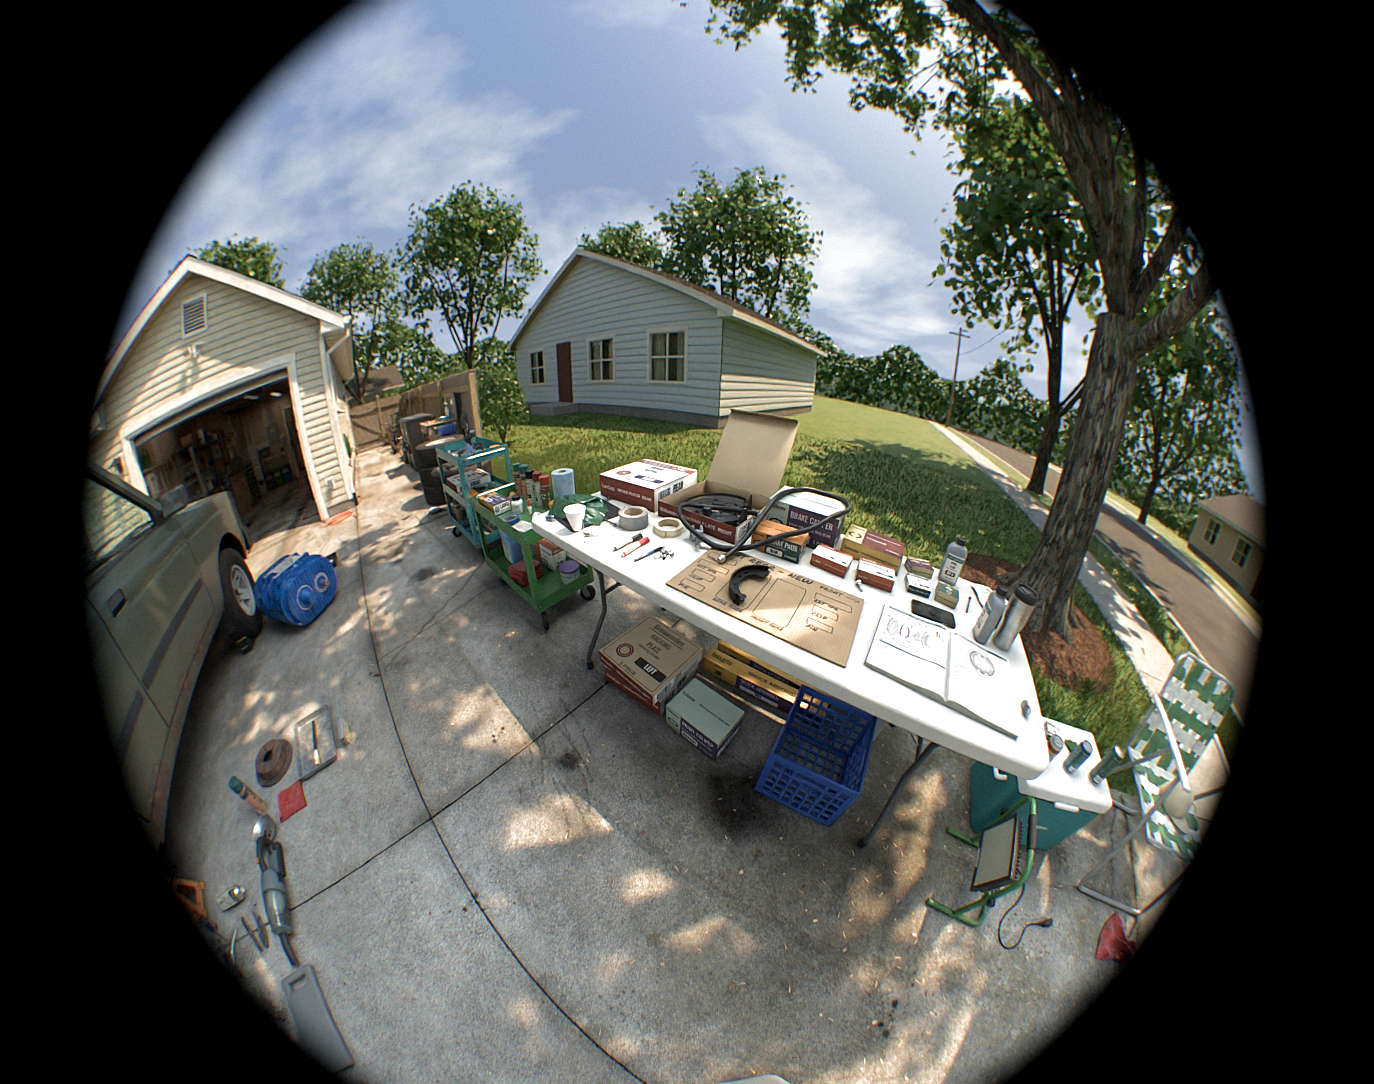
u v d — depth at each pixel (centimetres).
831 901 66.4
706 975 51.3
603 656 145.4
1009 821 52.7
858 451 657.4
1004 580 209.4
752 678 144.2
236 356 139.5
